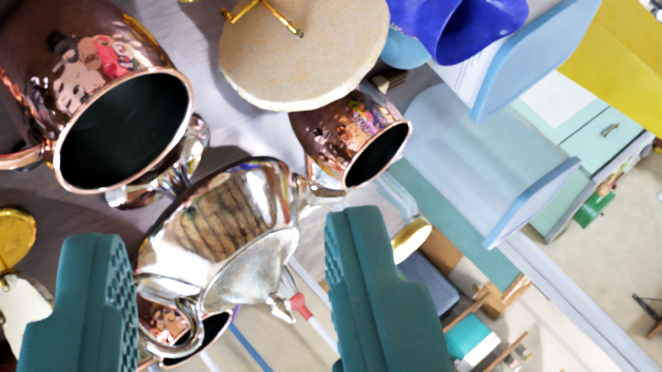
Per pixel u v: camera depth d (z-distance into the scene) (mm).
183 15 474
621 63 1115
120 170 396
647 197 3150
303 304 2309
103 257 132
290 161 761
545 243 2829
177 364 678
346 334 118
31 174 478
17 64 339
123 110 418
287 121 691
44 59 333
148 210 627
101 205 568
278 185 524
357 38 402
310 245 3618
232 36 425
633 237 2969
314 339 2337
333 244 139
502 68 679
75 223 560
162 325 630
